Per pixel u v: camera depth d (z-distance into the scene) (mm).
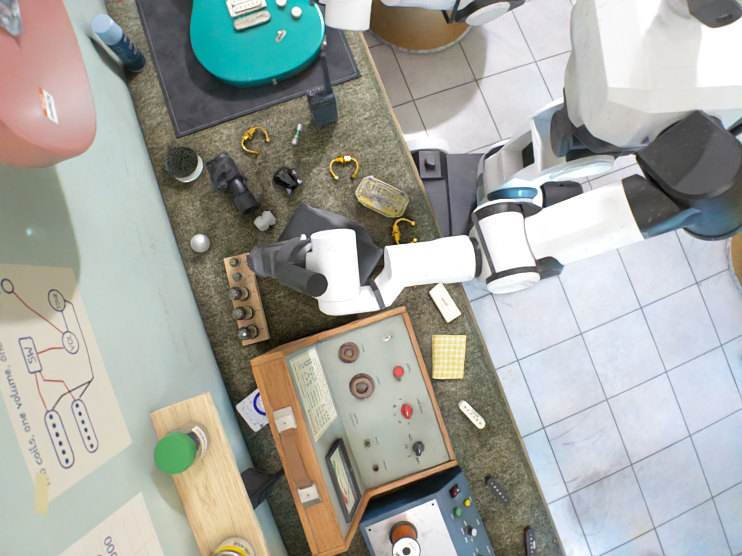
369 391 933
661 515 1818
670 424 1867
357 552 991
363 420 943
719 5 428
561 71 2030
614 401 1865
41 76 433
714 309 1940
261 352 1032
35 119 399
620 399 1867
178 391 788
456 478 971
